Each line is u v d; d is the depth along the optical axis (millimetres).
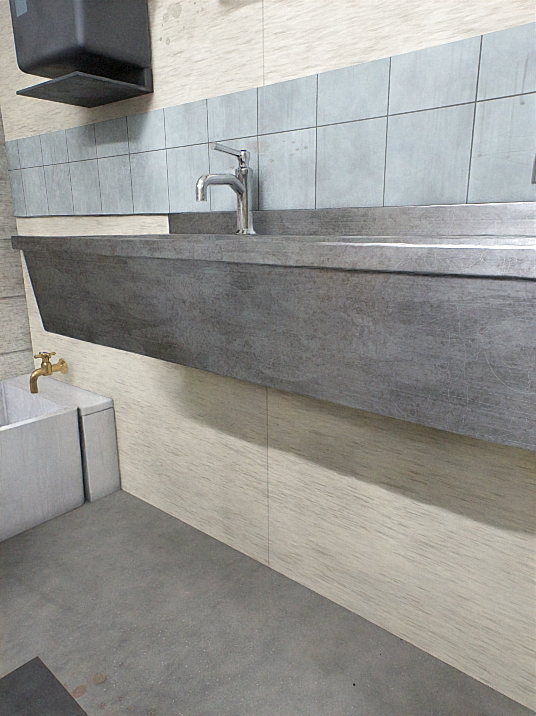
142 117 1330
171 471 1562
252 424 1300
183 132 1247
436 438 986
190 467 1498
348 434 1115
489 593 978
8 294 1898
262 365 704
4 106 1772
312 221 1052
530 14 767
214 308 732
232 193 1184
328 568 1227
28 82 1649
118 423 1702
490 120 816
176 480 1554
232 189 1079
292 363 667
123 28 1200
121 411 1677
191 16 1174
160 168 1323
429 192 897
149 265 798
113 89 1266
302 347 649
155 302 816
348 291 581
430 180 892
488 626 993
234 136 1149
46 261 996
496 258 466
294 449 1224
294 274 623
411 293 533
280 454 1257
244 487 1364
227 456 1384
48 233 1753
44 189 1698
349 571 1187
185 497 1541
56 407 1649
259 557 1379
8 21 1653
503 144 811
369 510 1118
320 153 1019
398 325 554
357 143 965
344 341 605
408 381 566
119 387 1657
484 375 510
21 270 1919
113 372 1663
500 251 463
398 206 937
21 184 1786
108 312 911
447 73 844
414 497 1041
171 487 1578
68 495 1618
